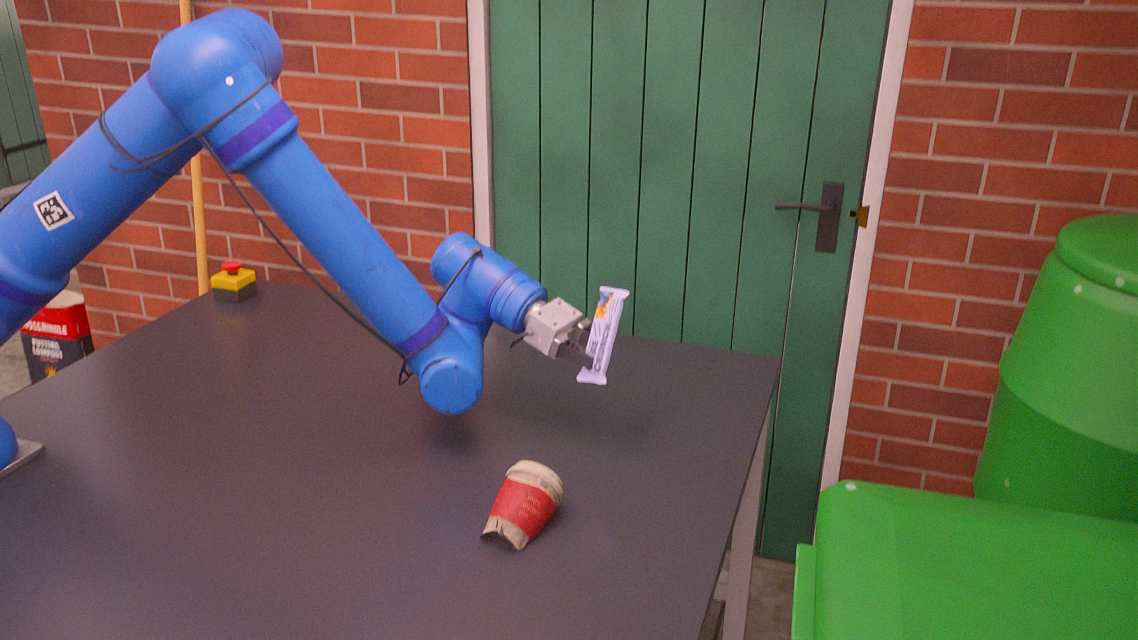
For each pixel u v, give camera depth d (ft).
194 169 7.959
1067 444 5.166
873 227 6.766
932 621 3.415
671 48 6.763
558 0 6.875
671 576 4.199
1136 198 6.158
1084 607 3.502
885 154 6.545
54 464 4.969
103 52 8.156
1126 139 6.043
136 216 8.762
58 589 4.091
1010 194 6.374
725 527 4.532
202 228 8.117
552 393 5.732
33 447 5.037
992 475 5.775
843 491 4.209
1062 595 3.559
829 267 7.040
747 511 6.557
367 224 4.622
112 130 4.647
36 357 10.587
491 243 7.818
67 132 8.617
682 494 4.777
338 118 7.710
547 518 4.478
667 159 7.092
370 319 4.739
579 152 7.285
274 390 5.725
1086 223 5.517
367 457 5.055
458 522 4.540
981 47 6.082
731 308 7.409
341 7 7.319
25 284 4.884
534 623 3.918
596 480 4.881
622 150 7.172
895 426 7.282
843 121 6.600
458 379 4.831
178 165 4.829
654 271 7.485
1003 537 3.872
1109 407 4.962
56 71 8.386
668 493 4.783
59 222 4.777
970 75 6.164
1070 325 5.104
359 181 7.885
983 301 6.706
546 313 5.054
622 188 7.293
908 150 6.459
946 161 6.413
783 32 6.492
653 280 7.519
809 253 7.044
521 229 7.700
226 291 6.916
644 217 7.331
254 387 5.757
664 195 7.211
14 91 17.961
